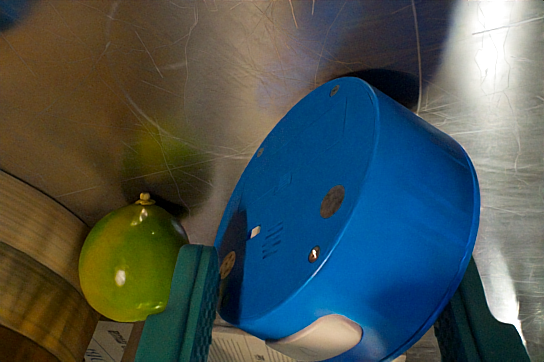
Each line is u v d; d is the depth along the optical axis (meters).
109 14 0.176
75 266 0.283
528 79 0.170
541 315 0.290
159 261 0.236
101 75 0.199
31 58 0.198
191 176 0.241
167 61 0.188
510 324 0.130
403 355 0.355
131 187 0.257
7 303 0.245
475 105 0.182
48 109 0.220
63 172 0.255
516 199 0.217
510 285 0.271
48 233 0.270
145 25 0.177
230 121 0.207
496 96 0.177
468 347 0.126
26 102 0.219
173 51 0.184
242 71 0.186
